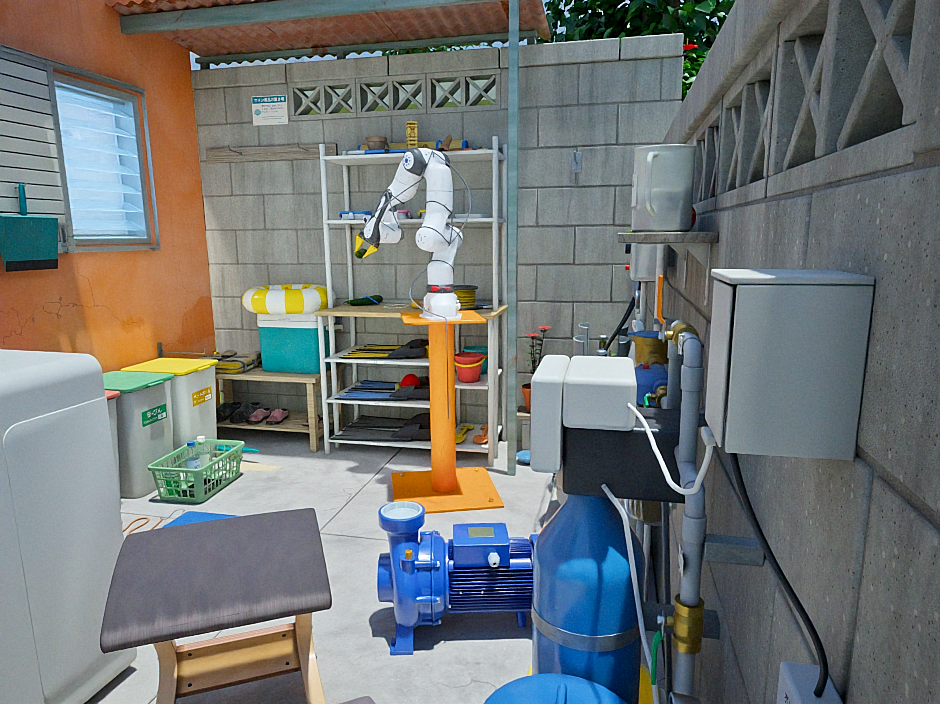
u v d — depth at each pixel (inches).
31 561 54.44
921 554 14.12
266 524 55.25
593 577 35.89
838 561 19.01
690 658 29.44
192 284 144.61
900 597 15.06
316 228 142.43
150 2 116.55
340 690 64.09
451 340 107.47
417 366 143.12
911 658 14.42
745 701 30.43
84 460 59.25
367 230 110.99
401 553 69.54
